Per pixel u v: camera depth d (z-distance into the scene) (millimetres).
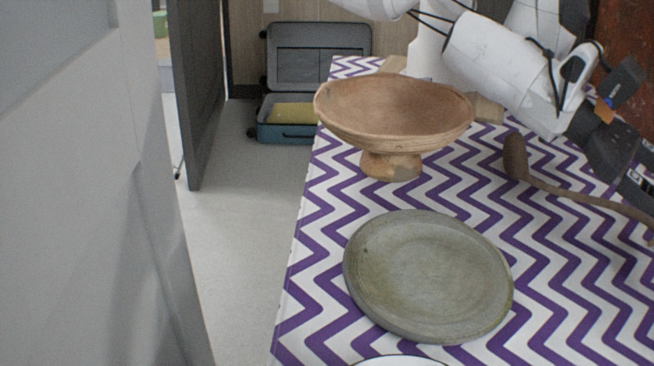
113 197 521
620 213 712
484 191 766
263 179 2159
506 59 536
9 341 308
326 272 614
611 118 502
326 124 726
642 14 891
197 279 1633
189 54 1876
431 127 807
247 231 1858
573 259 625
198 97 2067
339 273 613
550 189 719
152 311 671
